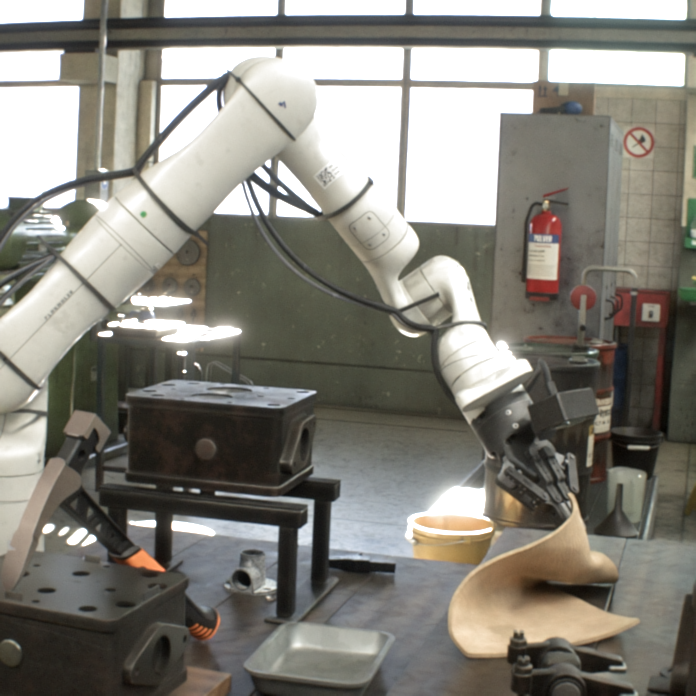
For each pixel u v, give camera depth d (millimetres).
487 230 8060
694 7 7229
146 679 1109
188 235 1343
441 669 1165
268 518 1459
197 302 8654
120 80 8370
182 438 1489
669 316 7778
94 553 1722
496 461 4460
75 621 1070
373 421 7871
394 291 1456
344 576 1672
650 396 7855
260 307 8545
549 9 7895
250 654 1352
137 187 1316
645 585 1464
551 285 5489
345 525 5177
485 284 8095
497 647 1218
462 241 8113
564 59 7918
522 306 5687
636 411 7889
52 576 1178
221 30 7782
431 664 1178
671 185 7702
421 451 6915
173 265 8681
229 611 1499
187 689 1188
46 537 4747
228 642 1388
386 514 5401
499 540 1660
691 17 7241
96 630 1064
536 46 7265
